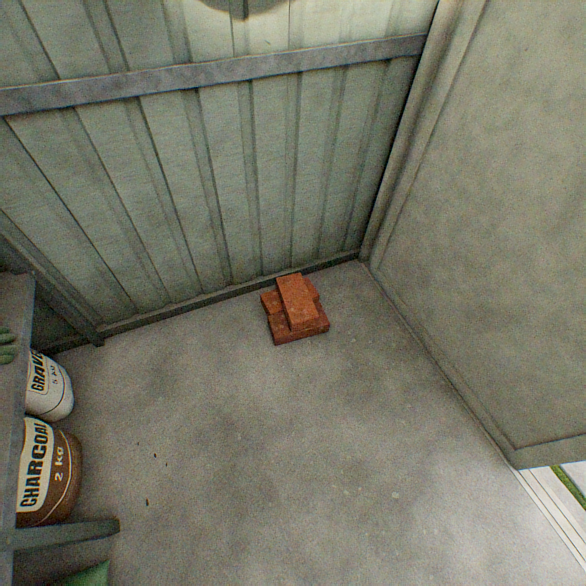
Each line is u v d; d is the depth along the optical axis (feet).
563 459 2.379
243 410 3.198
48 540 1.786
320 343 3.662
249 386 3.349
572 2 1.563
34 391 2.680
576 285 1.956
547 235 2.024
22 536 1.619
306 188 3.144
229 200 2.897
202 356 3.550
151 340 3.663
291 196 3.194
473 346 2.931
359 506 2.714
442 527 2.630
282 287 3.649
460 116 2.337
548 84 1.776
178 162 2.424
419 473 2.868
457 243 2.737
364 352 3.597
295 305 3.501
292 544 2.554
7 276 2.459
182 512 2.675
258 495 2.757
